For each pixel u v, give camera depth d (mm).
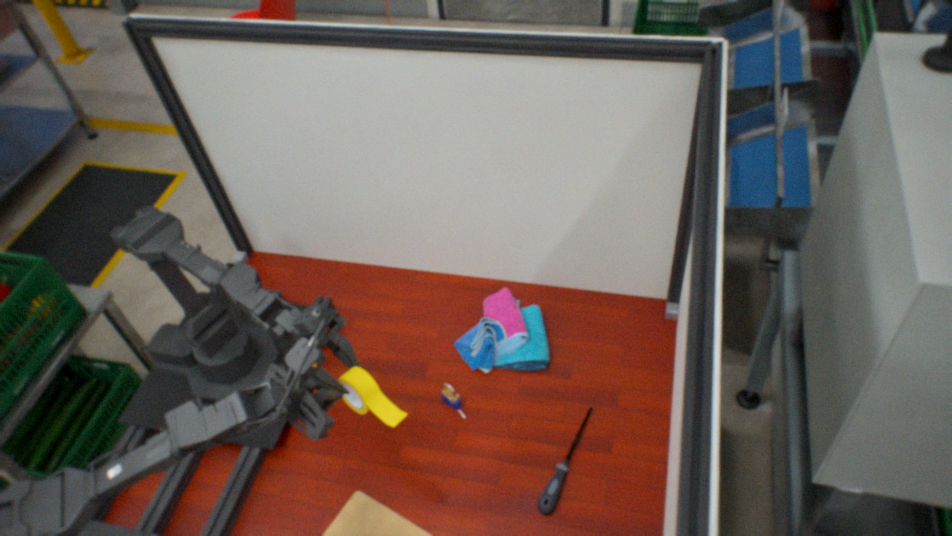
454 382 1669
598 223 1636
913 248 890
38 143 3594
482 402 1627
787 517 1538
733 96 2387
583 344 1706
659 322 1728
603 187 1553
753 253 2884
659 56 1263
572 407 1597
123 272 3147
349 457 1567
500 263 1818
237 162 1765
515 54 1325
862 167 1164
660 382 1618
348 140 1624
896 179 987
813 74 3082
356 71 1476
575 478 1486
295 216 1868
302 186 1775
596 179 1541
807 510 1499
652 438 1530
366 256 1924
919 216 922
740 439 2362
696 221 966
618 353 1680
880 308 987
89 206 3453
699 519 702
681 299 1669
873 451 1131
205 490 1547
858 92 1249
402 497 1494
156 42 1543
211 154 1766
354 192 1748
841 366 1144
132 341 2354
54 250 3269
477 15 4245
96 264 3183
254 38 1437
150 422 1620
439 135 1551
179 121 1662
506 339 1669
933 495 1180
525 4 4119
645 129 1417
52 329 2074
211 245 3209
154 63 1552
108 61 4361
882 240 1014
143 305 3006
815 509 1360
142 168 3622
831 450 1158
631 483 1468
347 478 1534
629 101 1379
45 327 2045
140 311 2985
